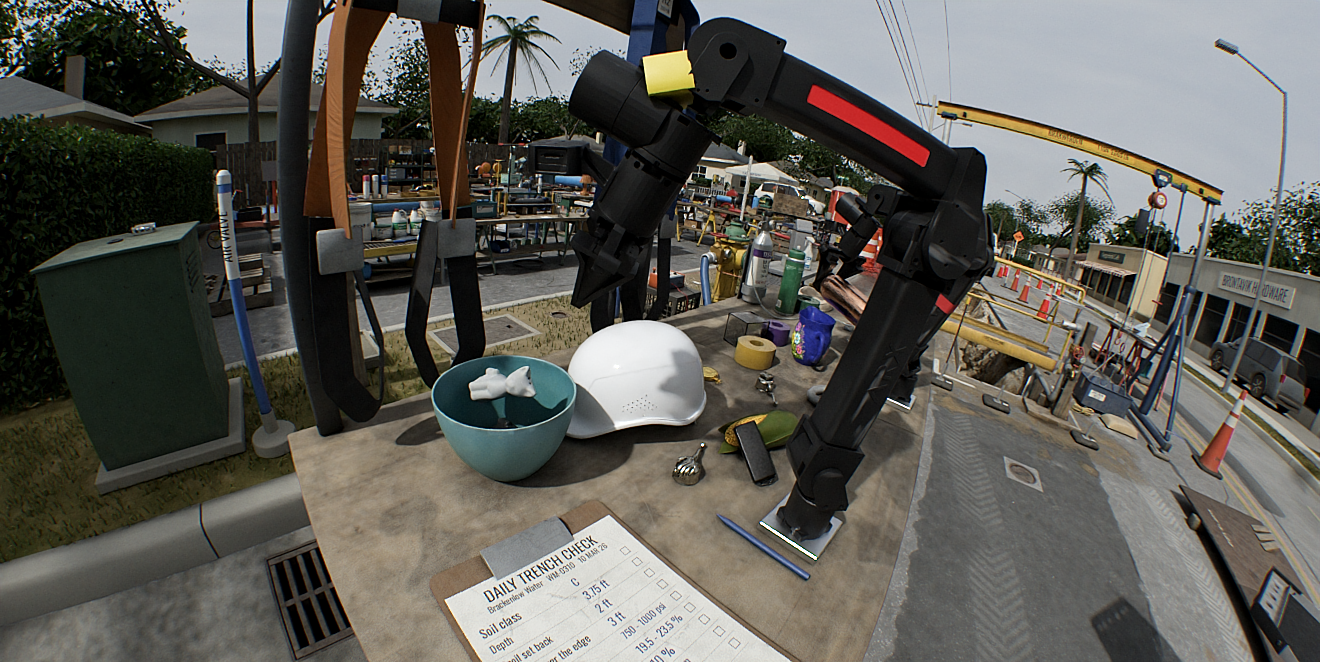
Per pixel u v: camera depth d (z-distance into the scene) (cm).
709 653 30.0
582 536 42.2
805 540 42.9
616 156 67.8
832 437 37.9
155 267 79.3
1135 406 245.3
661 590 36.6
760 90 27.1
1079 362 227.9
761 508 49.7
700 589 37.1
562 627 31.3
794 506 43.5
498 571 35.6
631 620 32.9
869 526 46.6
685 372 58.3
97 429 65.4
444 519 41.2
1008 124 294.7
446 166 47.8
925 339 73.6
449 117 45.6
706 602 35.5
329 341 40.4
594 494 49.4
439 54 41.2
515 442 41.6
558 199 494.4
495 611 31.5
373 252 318.3
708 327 112.6
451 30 40.8
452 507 43.1
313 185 35.7
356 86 35.4
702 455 59.6
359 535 35.7
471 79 42.0
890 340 34.0
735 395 78.2
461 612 30.6
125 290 71.3
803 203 909.5
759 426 59.4
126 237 80.9
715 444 62.6
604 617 32.9
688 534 44.7
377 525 37.7
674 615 33.8
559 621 31.8
